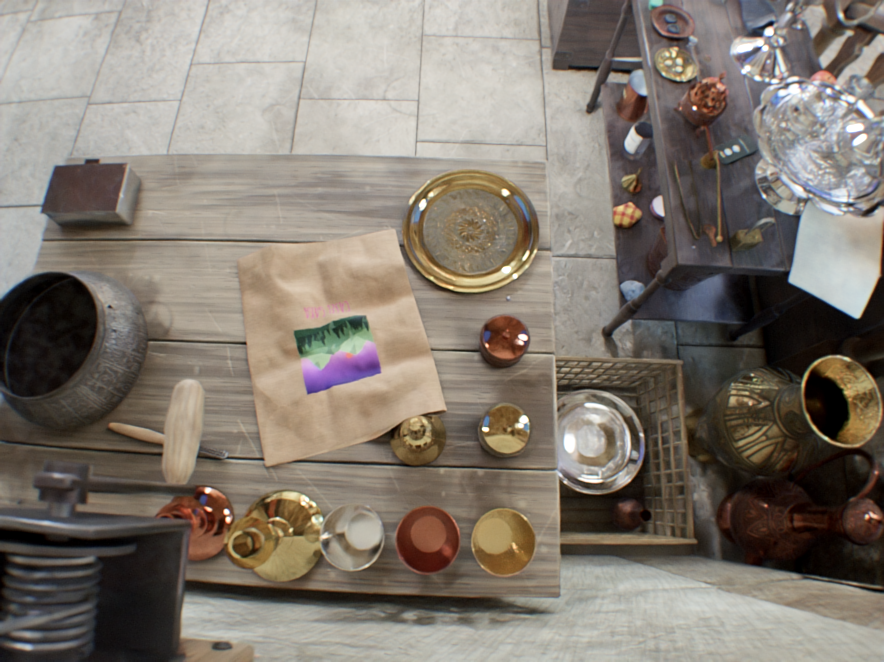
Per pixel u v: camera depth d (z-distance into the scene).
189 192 0.860
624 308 1.464
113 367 0.684
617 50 1.866
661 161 1.176
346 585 0.692
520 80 1.981
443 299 0.807
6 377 0.722
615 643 0.543
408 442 0.687
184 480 0.446
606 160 1.880
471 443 0.746
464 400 0.763
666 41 1.264
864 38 1.188
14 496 0.718
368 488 0.728
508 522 0.700
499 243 0.832
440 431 0.732
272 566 0.683
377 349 0.771
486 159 0.878
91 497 0.720
